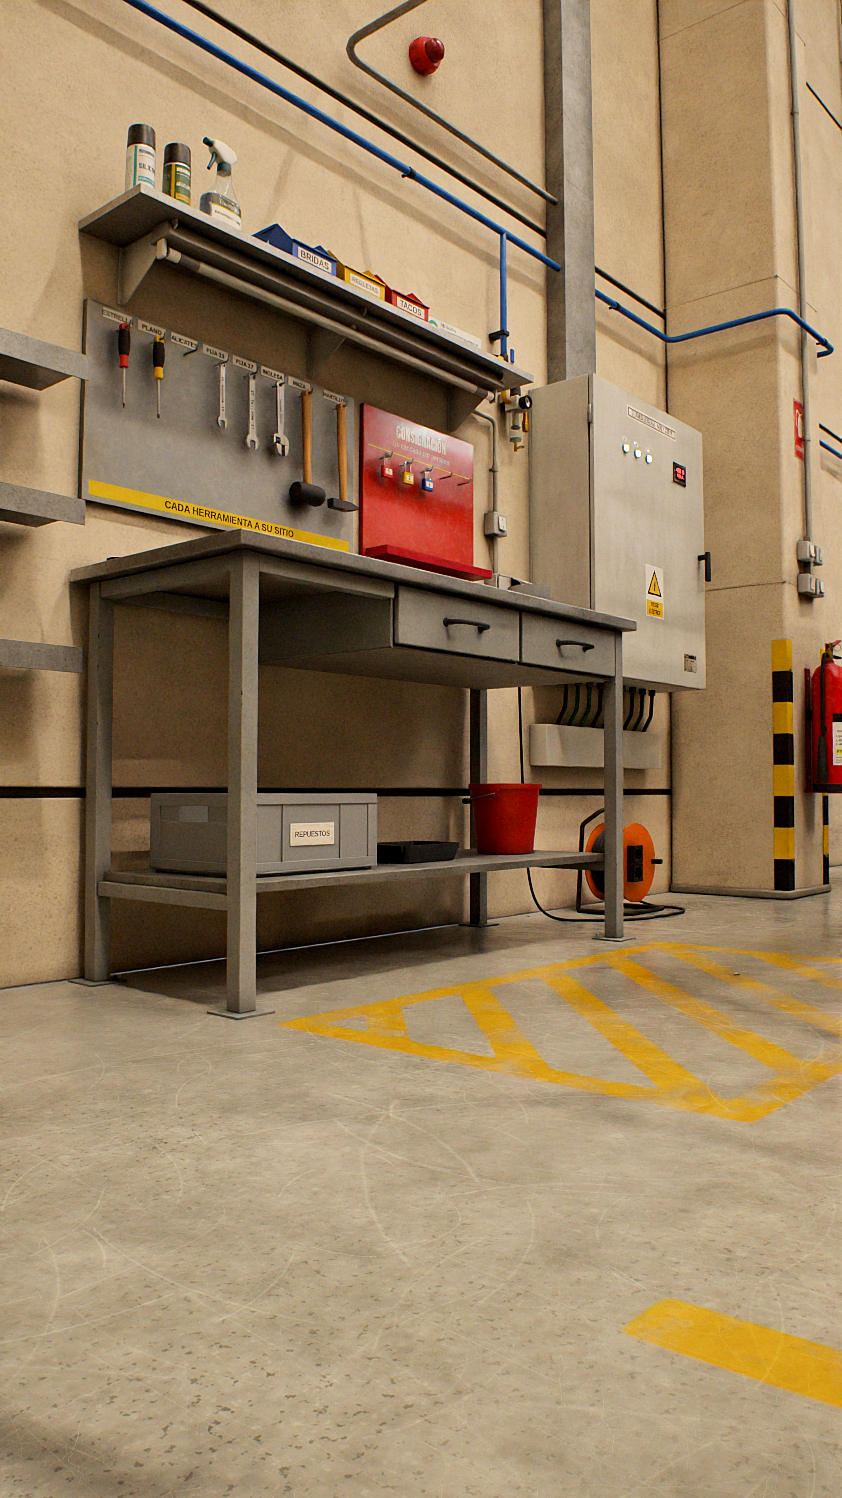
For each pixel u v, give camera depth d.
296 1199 1.102
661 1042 1.798
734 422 4.311
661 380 4.495
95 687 2.344
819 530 4.456
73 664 2.157
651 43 4.538
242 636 2.030
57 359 2.140
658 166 4.542
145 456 2.518
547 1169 1.193
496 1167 1.200
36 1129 1.319
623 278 4.279
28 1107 1.410
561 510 3.643
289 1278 0.919
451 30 3.473
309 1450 0.671
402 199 3.265
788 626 4.172
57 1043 1.771
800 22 4.538
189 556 2.107
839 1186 1.130
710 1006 2.096
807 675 4.298
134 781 2.498
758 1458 0.659
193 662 2.635
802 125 4.493
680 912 3.662
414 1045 1.780
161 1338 0.812
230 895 2.028
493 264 3.613
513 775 3.625
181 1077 1.571
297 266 2.596
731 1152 1.244
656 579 3.866
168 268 2.598
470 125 3.537
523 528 3.704
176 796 2.291
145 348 2.523
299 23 2.948
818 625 4.415
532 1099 1.467
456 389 3.396
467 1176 1.171
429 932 3.193
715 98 4.393
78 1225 1.026
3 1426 0.689
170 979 2.384
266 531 2.799
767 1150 1.249
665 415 3.956
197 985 2.314
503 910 3.566
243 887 2.016
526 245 3.656
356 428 3.089
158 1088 1.511
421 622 2.417
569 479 3.626
